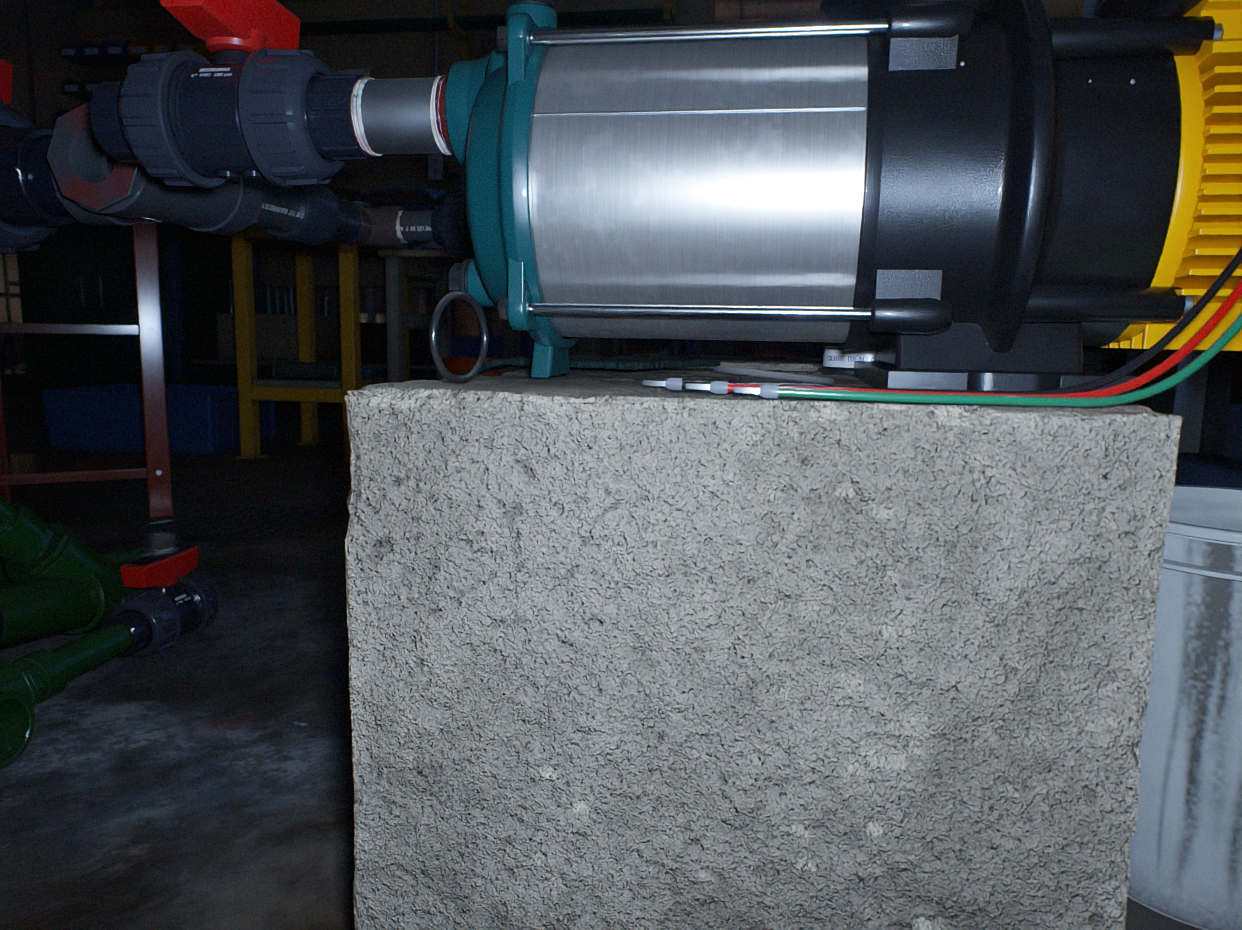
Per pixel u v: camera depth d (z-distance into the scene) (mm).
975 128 376
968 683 337
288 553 1441
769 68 401
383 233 996
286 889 577
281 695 882
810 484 335
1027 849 343
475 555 360
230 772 728
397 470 359
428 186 4215
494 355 3725
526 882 377
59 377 4152
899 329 401
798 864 357
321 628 1082
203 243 4148
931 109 379
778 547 340
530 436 349
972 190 379
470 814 378
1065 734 336
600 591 355
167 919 546
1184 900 557
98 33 4369
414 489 359
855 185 388
